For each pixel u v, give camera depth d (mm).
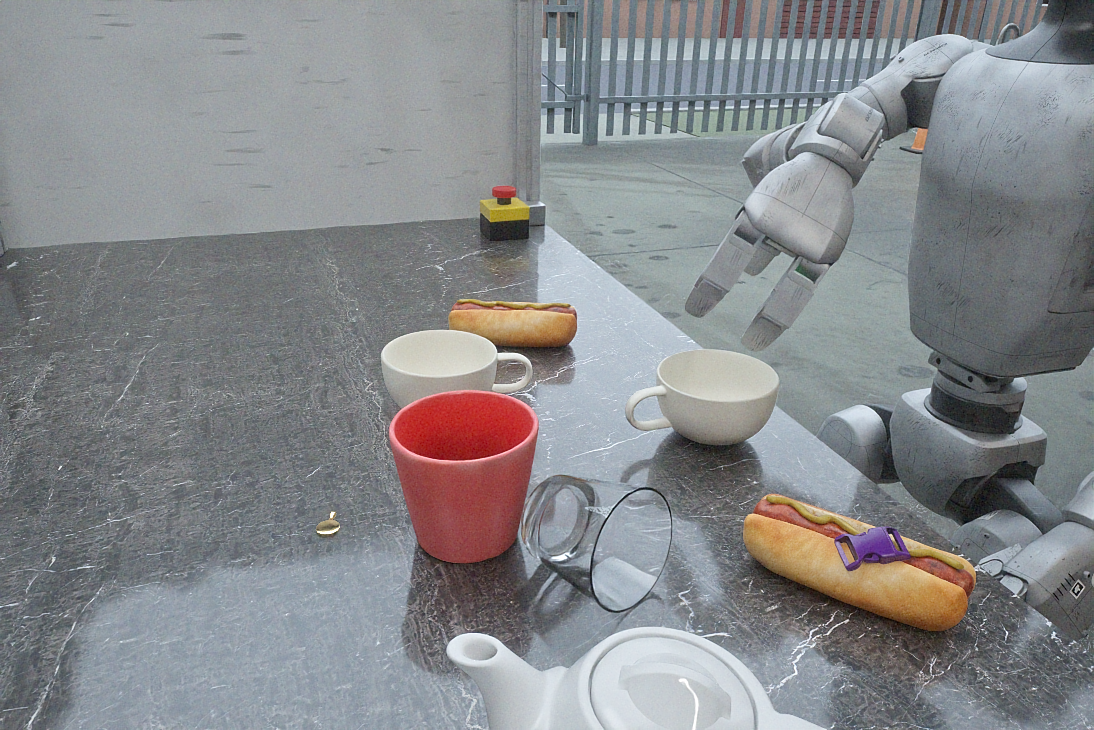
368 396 819
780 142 767
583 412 796
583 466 705
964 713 469
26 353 899
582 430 763
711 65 6882
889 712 469
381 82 1323
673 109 6934
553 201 4928
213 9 1209
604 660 348
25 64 1163
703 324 3138
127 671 486
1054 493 2106
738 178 5641
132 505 641
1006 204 710
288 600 545
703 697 324
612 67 6611
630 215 4652
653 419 785
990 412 820
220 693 473
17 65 1160
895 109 830
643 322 1016
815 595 559
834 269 3800
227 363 884
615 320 1021
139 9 1178
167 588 554
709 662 351
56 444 723
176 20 1198
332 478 681
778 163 768
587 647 511
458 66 1353
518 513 585
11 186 1216
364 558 587
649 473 697
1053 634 529
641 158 6257
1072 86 661
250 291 1093
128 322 986
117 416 772
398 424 581
